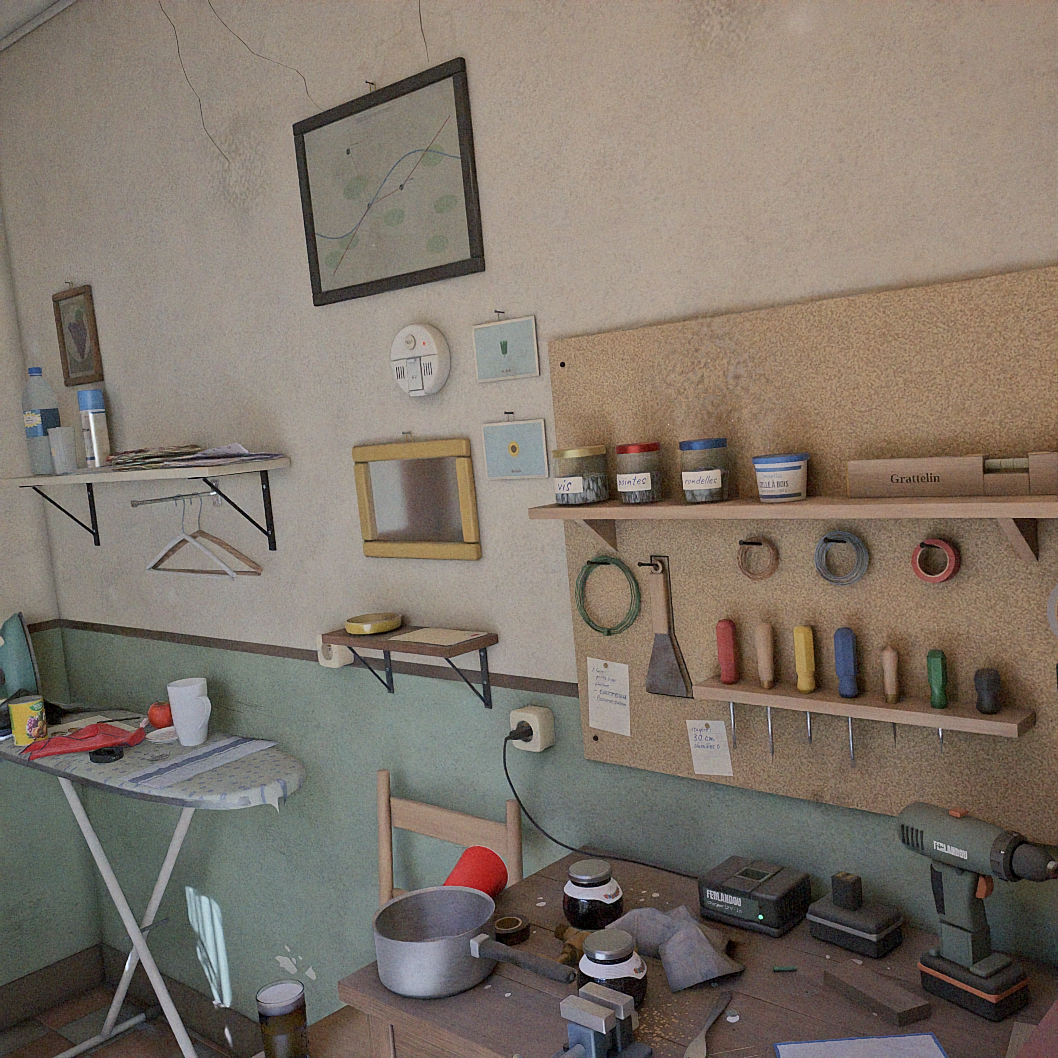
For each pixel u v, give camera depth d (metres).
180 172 2.476
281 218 2.259
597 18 1.681
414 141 1.965
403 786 2.250
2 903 3.086
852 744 1.512
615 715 1.827
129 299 2.696
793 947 1.513
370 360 2.137
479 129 1.869
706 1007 1.385
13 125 2.962
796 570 1.567
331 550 2.302
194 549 2.659
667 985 1.445
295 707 2.467
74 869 3.234
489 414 1.946
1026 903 1.431
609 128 1.694
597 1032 1.257
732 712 1.634
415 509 2.098
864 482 1.438
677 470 1.678
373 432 2.161
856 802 1.555
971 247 1.363
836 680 1.549
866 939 1.464
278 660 2.486
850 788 1.558
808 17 1.461
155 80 2.490
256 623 2.526
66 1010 3.154
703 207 1.604
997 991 1.293
